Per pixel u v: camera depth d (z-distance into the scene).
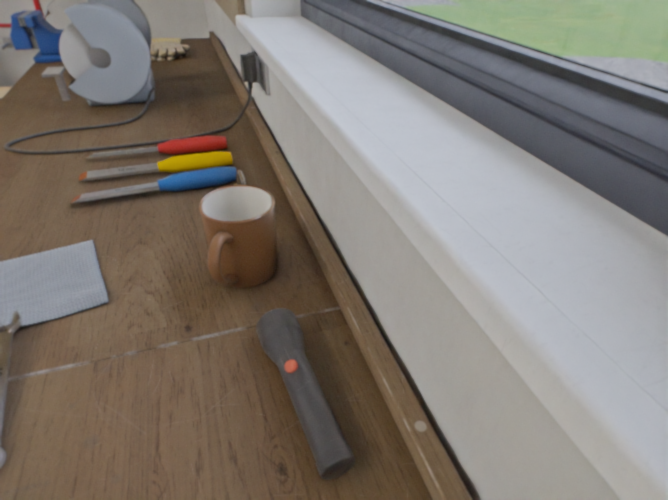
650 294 0.209
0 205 0.645
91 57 0.881
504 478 0.275
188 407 0.378
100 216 0.625
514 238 0.246
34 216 0.622
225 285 0.467
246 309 0.477
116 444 0.349
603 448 0.156
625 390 0.164
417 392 0.387
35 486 0.322
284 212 0.644
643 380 0.168
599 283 0.215
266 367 0.414
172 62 1.362
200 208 0.465
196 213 0.637
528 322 0.192
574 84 0.312
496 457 0.280
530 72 0.345
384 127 0.384
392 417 0.374
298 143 0.668
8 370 0.394
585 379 0.168
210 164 0.739
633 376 0.169
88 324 0.454
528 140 0.340
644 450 0.145
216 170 0.691
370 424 0.368
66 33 0.848
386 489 0.325
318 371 0.411
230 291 0.500
